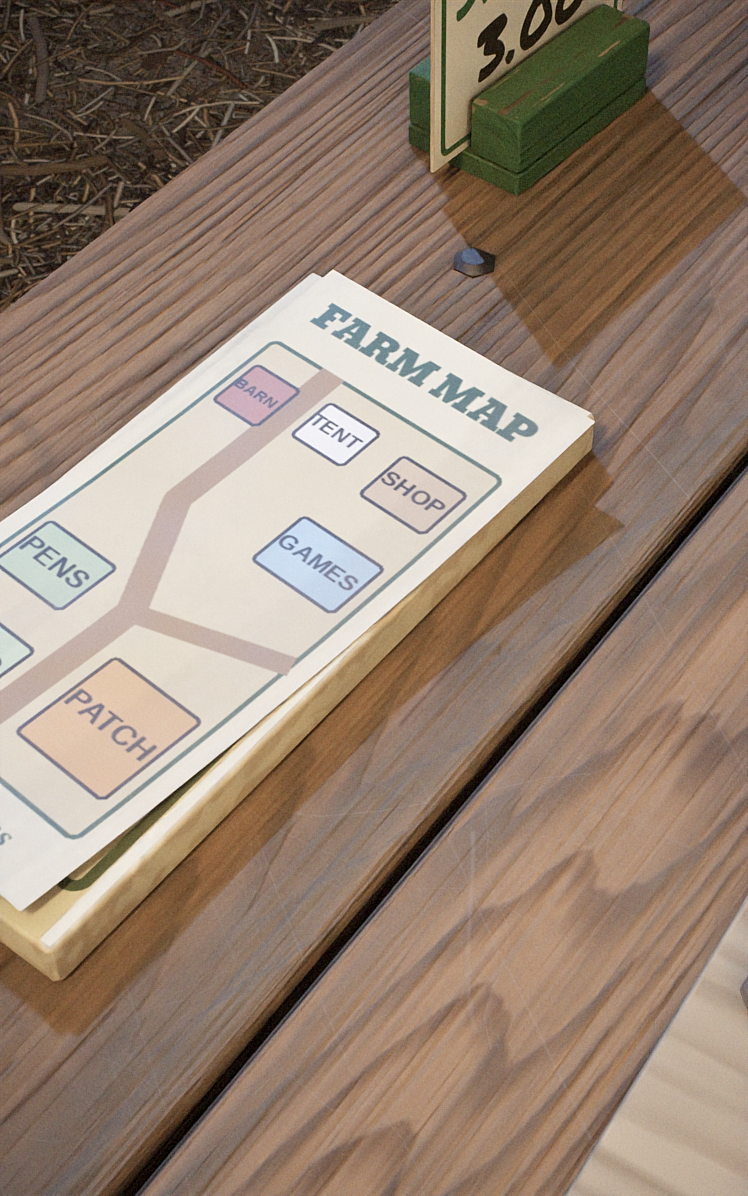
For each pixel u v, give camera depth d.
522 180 0.599
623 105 0.627
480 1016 0.416
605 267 0.579
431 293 0.573
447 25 0.564
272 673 0.460
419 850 0.454
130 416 0.540
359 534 0.489
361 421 0.514
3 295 1.996
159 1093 0.405
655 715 0.468
